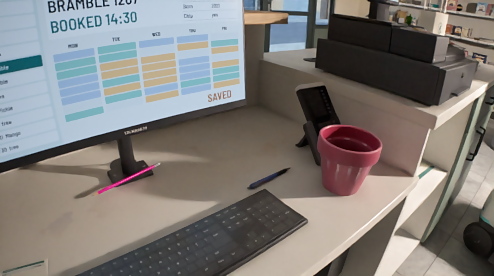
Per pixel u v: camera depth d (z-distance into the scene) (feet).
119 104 1.677
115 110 1.673
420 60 2.231
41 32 1.284
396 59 2.369
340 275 3.396
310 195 2.131
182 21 1.758
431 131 3.849
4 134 1.307
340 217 1.913
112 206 1.943
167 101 1.868
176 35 1.764
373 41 2.537
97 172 2.309
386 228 2.704
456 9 11.354
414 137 2.261
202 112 2.062
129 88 1.687
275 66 3.380
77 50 1.432
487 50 11.194
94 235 1.682
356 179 2.014
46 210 1.842
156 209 1.945
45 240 1.595
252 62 3.519
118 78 1.626
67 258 1.495
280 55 3.832
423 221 4.261
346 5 15.412
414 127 2.240
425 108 2.201
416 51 2.230
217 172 2.379
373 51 2.531
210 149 2.716
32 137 1.407
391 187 2.220
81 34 1.417
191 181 2.255
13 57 1.235
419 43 2.187
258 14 2.746
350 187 2.062
